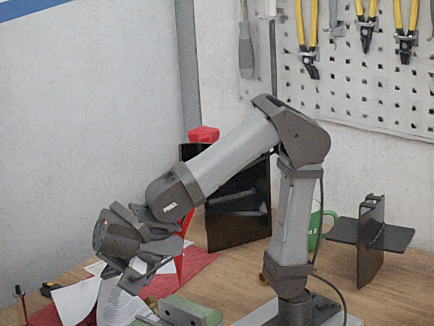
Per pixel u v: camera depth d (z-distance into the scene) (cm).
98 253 140.5
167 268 173.6
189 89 204.7
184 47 201.8
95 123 184.4
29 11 164.7
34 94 168.8
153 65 197.4
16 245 169.8
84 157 183.0
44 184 174.3
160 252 132.5
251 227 182.3
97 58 182.1
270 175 181.5
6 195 166.1
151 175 202.3
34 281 175.2
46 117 172.3
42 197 174.2
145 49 194.3
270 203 183.1
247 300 161.6
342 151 182.2
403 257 173.4
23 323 154.1
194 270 172.6
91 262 177.7
